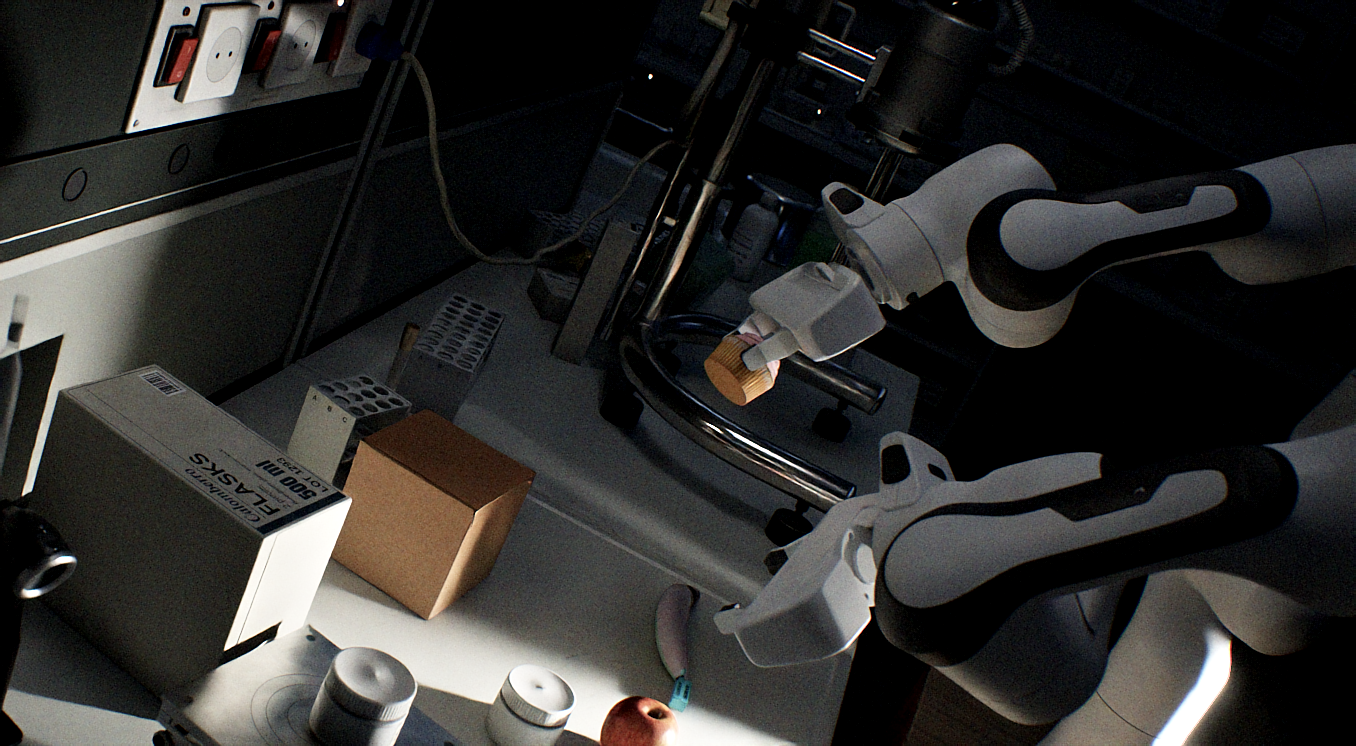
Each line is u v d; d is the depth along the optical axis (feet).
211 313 4.747
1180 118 15.252
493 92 6.374
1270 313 14.888
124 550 3.574
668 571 5.178
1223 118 15.468
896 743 5.352
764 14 5.849
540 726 3.864
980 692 2.779
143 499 3.502
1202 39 15.344
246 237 4.707
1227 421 11.112
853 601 3.222
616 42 8.049
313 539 3.547
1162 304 14.114
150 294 4.261
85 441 3.577
